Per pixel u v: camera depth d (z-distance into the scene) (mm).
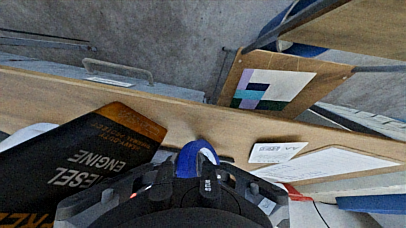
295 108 453
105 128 111
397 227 459
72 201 51
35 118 190
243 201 55
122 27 583
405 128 539
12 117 193
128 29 588
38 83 129
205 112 148
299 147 174
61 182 72
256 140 195
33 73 126
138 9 524
